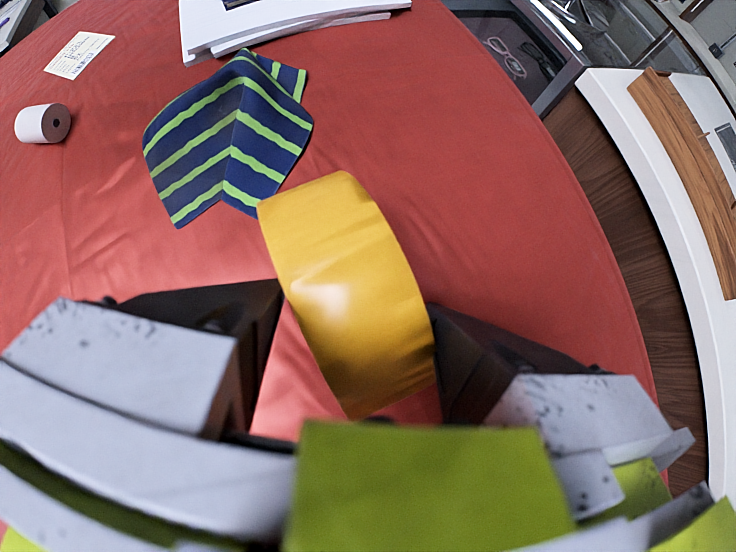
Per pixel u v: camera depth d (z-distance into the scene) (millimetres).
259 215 108
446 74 251
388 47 252
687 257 199
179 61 232
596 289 224
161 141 202
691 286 202
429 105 241
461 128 239
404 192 222
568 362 71
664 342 258
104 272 190
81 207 197
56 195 196
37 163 199
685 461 228
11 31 380
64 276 185
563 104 287
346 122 230
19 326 171
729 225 168
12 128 203
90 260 190
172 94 223
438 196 224
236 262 202
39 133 175
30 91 214
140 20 243
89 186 201
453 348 90
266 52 240
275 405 187
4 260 178
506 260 220
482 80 255
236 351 52
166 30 240
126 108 218
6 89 212
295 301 92
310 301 92
